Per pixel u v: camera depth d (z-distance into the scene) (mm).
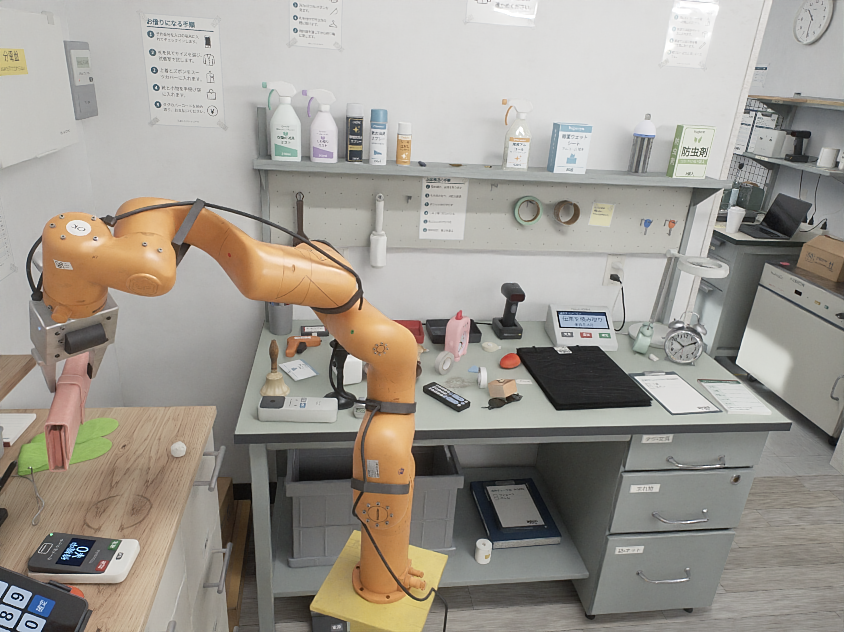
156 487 1155
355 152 1870
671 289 2307
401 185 2021
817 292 3157
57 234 716
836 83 3782
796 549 2439
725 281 3668
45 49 1431
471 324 2200
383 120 1818
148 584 948
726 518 1898
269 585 1751
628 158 2125
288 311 2025
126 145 1889
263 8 1795
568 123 1928
